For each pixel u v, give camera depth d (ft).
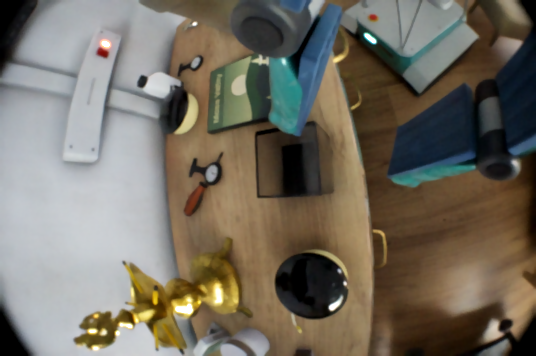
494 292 1.301
